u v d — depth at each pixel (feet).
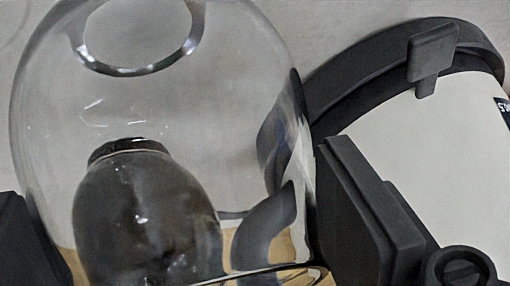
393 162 0.636
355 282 0.247
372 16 0.640
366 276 0.224
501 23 0.754
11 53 0.482
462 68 0.664
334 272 0.300
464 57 0.686
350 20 0.635
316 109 0.704
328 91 0.691
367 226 0.214
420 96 0.634
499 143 0.598
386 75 0.679
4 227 0.246
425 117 0.629
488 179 0.571
